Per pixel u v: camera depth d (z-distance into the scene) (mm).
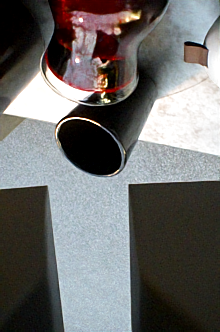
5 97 321
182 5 284
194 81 312
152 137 355
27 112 394
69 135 310
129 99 300
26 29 327
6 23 315
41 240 51
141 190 64
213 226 53
